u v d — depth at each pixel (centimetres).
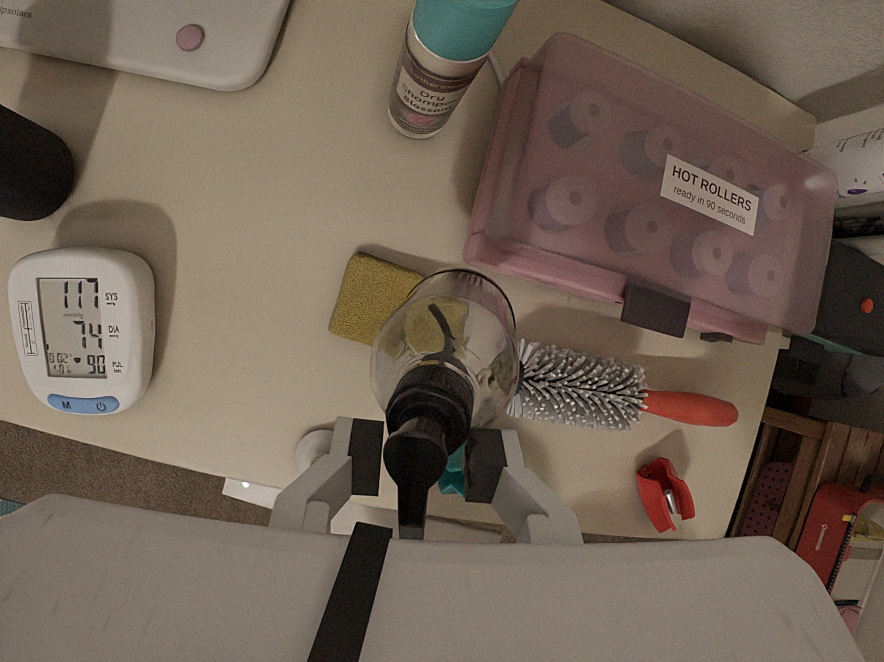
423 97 28.0
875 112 41.6
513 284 39.2
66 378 29.7
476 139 37.6
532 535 11.1
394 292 36.1
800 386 121.8
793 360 121.7
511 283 39.1
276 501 11.1
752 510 116.0
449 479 38.4
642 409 38.5
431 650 7.9
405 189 36.9
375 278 35.7
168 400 34.8
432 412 13.5
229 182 34.3
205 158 33.8
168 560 8.5
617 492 42.8
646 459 43.1
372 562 9.1
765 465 118.7
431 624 8.3
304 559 9.1
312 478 11.9
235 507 109.4
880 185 32.5
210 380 35.3
